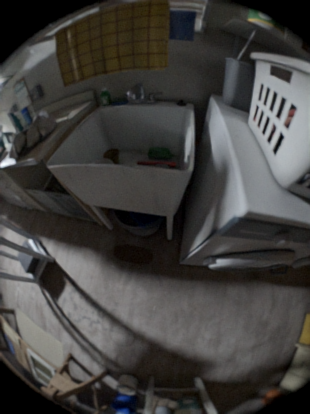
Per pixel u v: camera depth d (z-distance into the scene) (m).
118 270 1.034
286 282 0.953
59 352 0.547
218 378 0.526
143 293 0.963
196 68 0.438
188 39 0.203
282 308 0.828
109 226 1.097
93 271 1.013
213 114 0.455
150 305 0.921
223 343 0.742
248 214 0.208
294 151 0.156
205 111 0.688
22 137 0.327
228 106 0.416
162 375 0.586
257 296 0.926
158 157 0.822
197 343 0.761
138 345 0.745
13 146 0.324
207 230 0.420
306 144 0.122
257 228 0.248
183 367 0.636
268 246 0.379
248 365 0.559
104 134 0.760
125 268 1.045
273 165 0.235
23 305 0.700
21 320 0.586
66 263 1.016
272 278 0.990
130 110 0.617
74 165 0.388
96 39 0.127
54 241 1.096
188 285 1.000
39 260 0.858
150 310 0.901
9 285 0.751
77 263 1.028
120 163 0.833
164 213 0.660
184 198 1.346
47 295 0.841
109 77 0.502
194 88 0.559
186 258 0.746
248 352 0.651
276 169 0.225
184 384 0.518
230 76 0.294
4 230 1.063
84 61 0.200
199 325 0.843
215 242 0.389
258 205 0.209
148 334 0.802
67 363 0.413
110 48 0.175
